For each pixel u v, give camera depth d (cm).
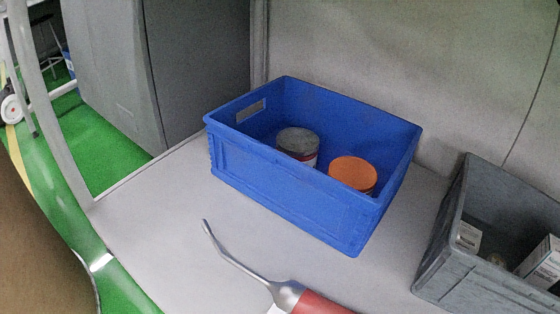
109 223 57.5
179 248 54.4
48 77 189.5
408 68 67.4
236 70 95.7
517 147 55.7
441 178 72.2
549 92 42.7
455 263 36.3
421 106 70.6
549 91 42.6
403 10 59.1
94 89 105.8
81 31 87.0
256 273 48.0
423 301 45.6
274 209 60.7
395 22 62.4
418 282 45.2
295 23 81.2
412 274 50.4
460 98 61.7
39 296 35.6
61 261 48.4
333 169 61.0
